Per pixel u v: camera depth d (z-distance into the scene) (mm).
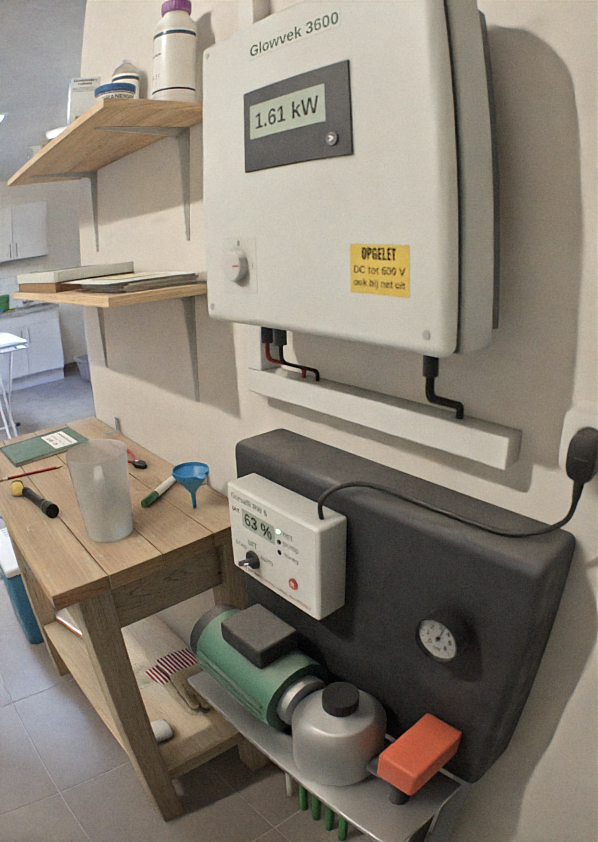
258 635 770
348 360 781
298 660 765
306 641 850
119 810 1140
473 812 785
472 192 451
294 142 537
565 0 373
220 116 623
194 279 940
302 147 530
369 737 644
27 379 5654
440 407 678
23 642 1802
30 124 3140
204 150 666
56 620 1589
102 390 1580
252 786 1267
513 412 597
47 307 5525
